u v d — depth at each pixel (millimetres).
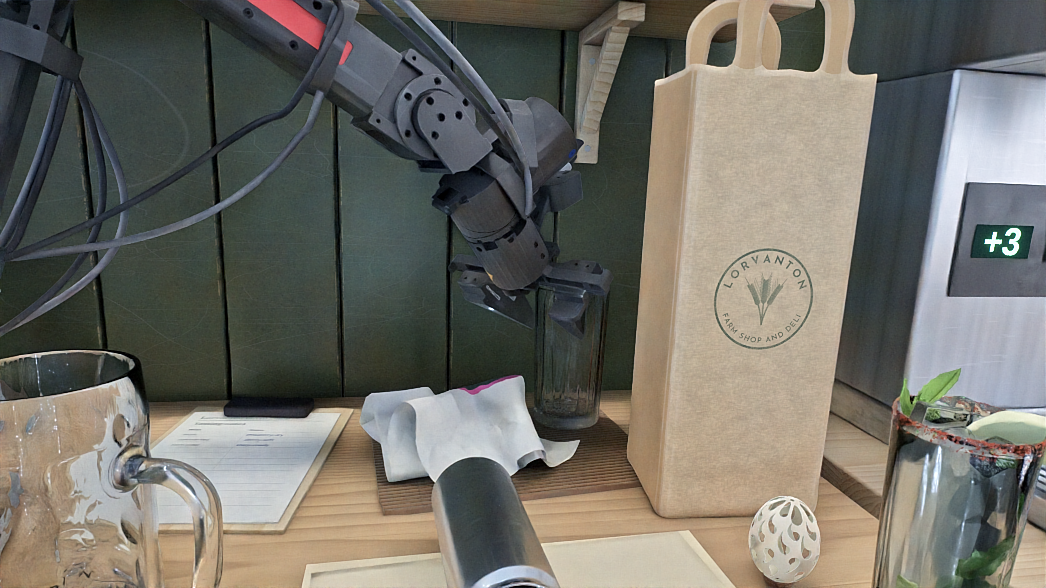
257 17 391
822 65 436
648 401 531
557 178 577
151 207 654
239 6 386
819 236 461
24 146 622
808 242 462
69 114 623
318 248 692
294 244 687
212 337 692
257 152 661
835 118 444
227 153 656
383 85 435
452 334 739
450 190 508
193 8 407
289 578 409
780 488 502
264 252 683
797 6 557
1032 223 610
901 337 631
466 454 550
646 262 543
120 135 635
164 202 655
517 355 759
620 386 791
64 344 666
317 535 457
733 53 729
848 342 708
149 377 689
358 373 729
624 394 773
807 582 425
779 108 439
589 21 641
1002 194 597
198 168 654
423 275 719
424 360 740
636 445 567
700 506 497
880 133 660
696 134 438
